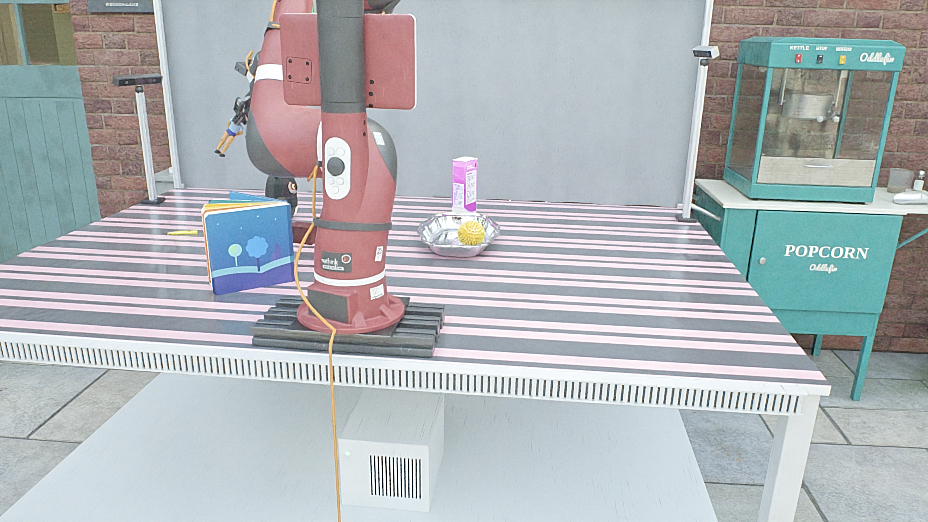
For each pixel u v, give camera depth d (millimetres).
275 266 1615
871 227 2632
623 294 1607
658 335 1391
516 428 2222
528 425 2240
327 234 1254
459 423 2245
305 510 1822
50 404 2751
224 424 2211
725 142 3093
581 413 2316
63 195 3694
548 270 1761
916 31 2884
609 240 2026
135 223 2116
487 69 2353
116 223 2113
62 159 3628
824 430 2668
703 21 2234
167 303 1506
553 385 1222
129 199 3403
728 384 1205
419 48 2357
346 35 1156
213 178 2596
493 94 2383
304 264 1773
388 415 1894
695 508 1855
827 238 2659
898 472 2410
